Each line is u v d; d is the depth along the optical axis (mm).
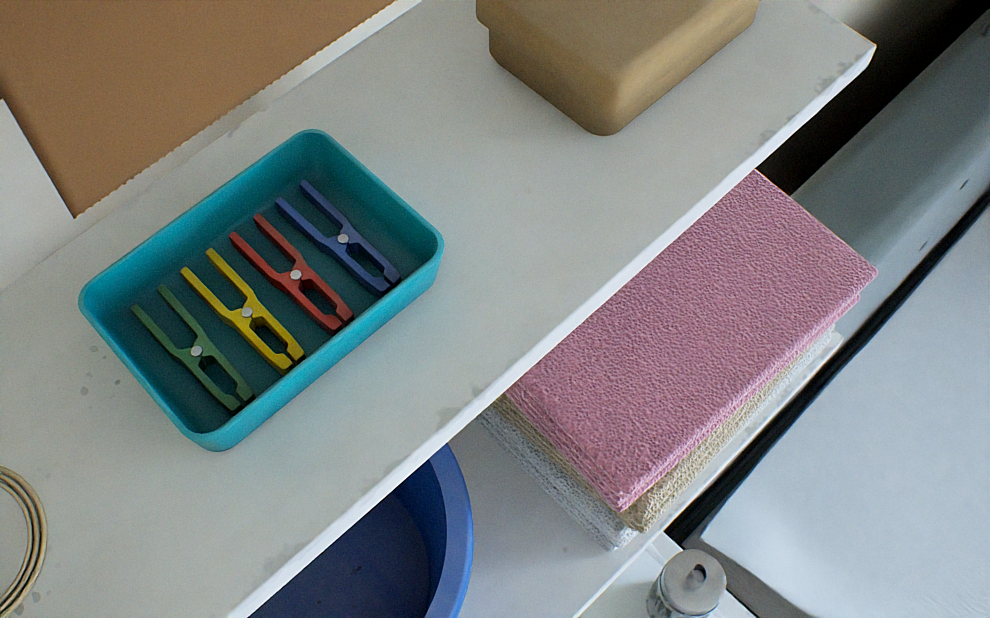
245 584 393
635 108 495
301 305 446
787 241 618
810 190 1384
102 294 438
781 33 540
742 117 510
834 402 1703
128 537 403
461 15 549
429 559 642
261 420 418
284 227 476
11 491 411
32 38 249
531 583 639
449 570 534
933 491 1617
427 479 589
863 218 1351
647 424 558
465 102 517
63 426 428
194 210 449
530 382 572
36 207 618
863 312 1662
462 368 440
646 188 488
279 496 412
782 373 635
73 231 657
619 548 650
